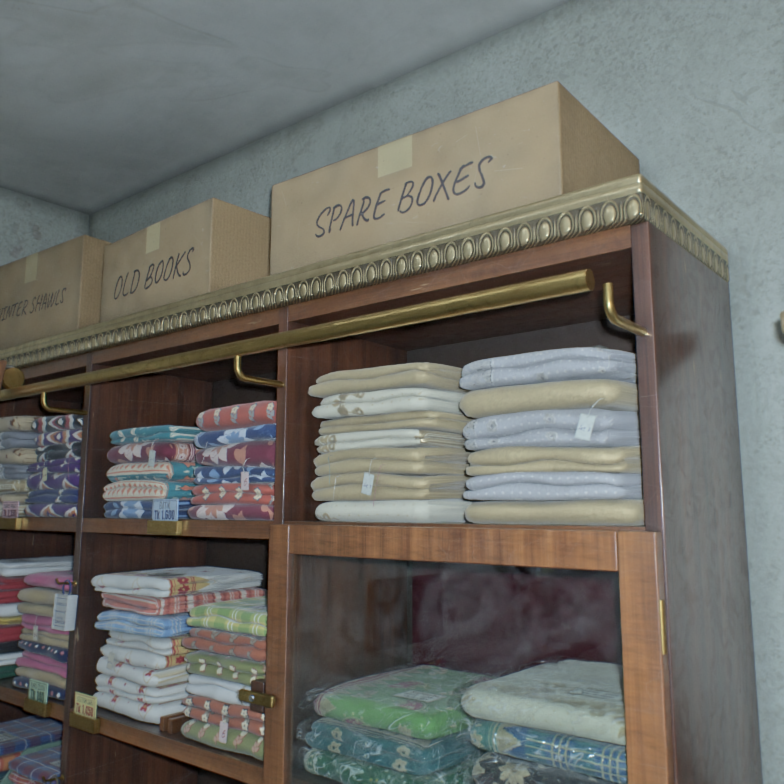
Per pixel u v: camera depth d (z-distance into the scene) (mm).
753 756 916
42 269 1709
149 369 1203
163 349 1351
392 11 1286
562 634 1121
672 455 800
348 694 1031
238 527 1165
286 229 1196
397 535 947
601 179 1008
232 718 1150
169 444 1358
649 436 783
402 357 1361
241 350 1064
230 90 1530
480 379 948
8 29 1336
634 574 756
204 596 1383
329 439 1095
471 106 1362
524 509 883
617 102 1183
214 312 1244
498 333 1233
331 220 1137
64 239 2114
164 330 1330
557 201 869
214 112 1615
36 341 1620
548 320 1148
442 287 975
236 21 1313
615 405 862
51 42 1373
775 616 960
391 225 1063
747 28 1071
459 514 1024
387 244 1025
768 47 1050
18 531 1902
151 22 1316
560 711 827
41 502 1584
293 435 1137
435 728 941
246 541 1582
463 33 1345
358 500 1050
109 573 1479
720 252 1016
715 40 1098
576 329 1169
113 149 1782
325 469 1085
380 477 1020
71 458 1538
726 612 889
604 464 840
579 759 806
